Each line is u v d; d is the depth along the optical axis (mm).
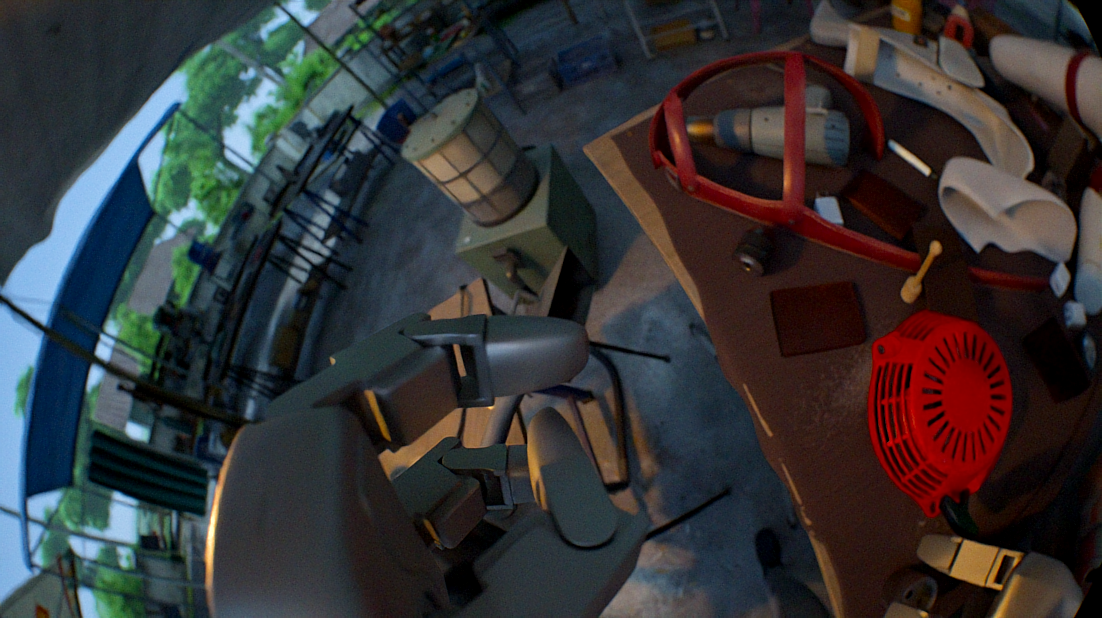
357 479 56
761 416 290
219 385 2668
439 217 2363
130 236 3150
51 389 1352
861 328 256
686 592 819
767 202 328
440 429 585
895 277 251
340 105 6046
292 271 3843
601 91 2098
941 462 138
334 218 2647
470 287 695
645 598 870
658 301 1314
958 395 146
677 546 909
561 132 2093
